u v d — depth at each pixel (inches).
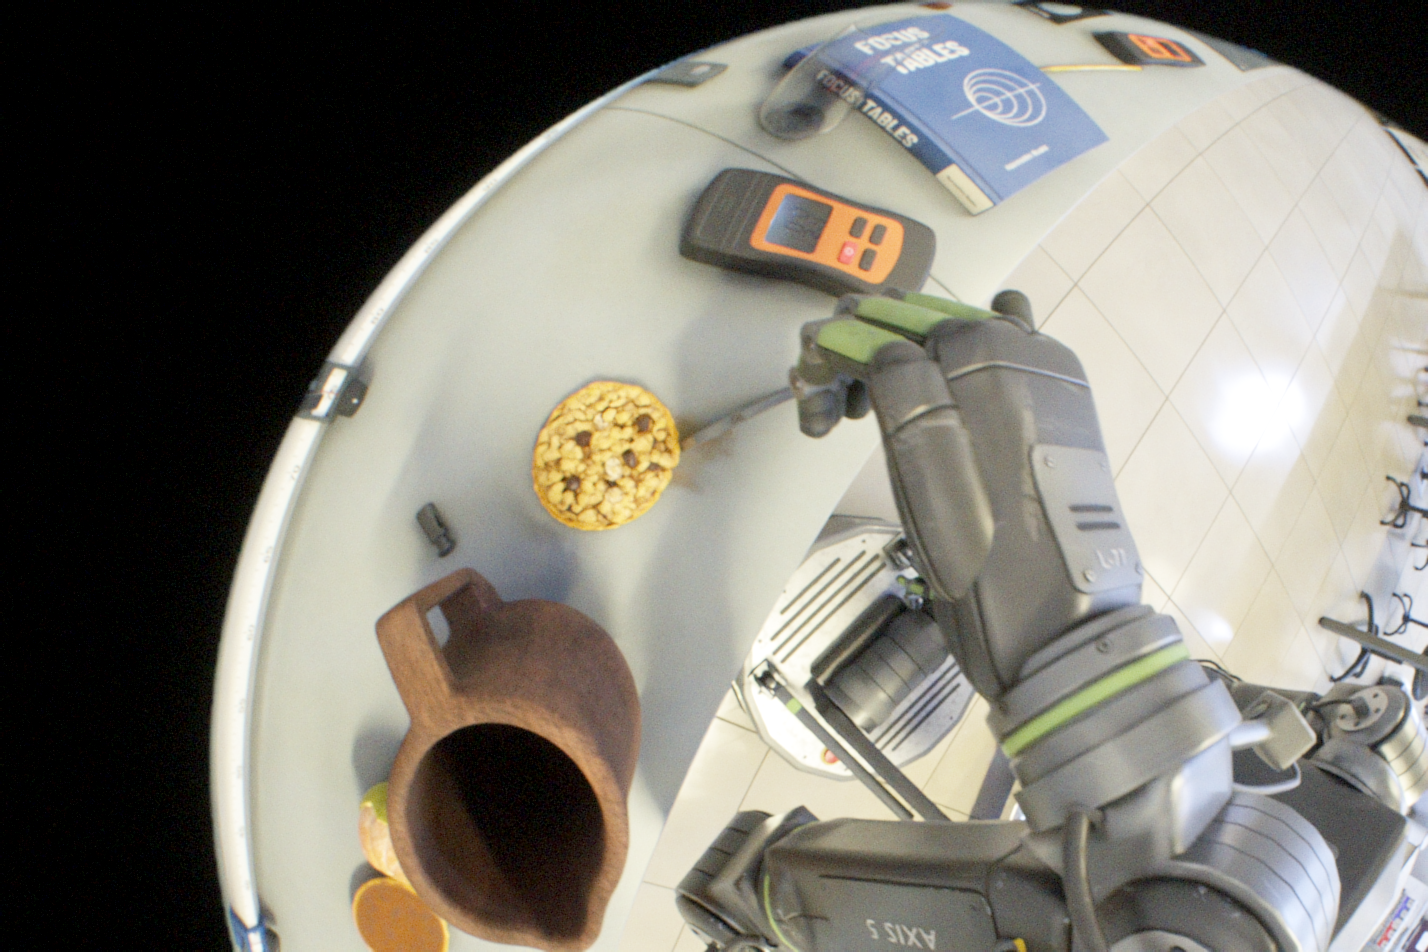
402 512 7.87
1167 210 44.86
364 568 7.68
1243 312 57.21
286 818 7.53
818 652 40.42
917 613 39.87
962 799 67.86
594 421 9.58
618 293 8.58
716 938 12.36
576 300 8.08
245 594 3.68
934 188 10.67
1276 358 63.72
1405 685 124.16
